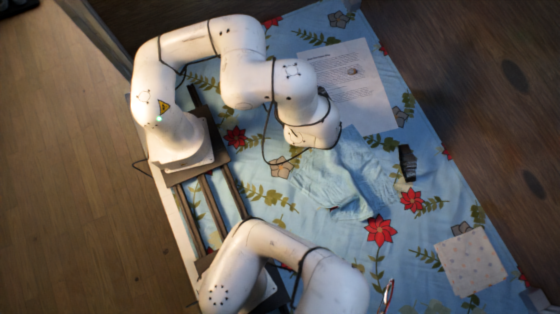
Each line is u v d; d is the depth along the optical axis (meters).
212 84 0.969
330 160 0.887
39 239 1.642
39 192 1.705
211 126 0.906
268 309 0.782
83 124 1.801
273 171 0.897
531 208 0.705
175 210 0.876
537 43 0.544
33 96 1.850
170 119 0.663
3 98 1.849
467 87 0.735
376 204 0.867
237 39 0.568
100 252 1.621
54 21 1.979
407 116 0.934
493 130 0.715
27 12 1.999
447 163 0.896
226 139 0.924
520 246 0.786
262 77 0.545
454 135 0.848
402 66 0.941
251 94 0.553
